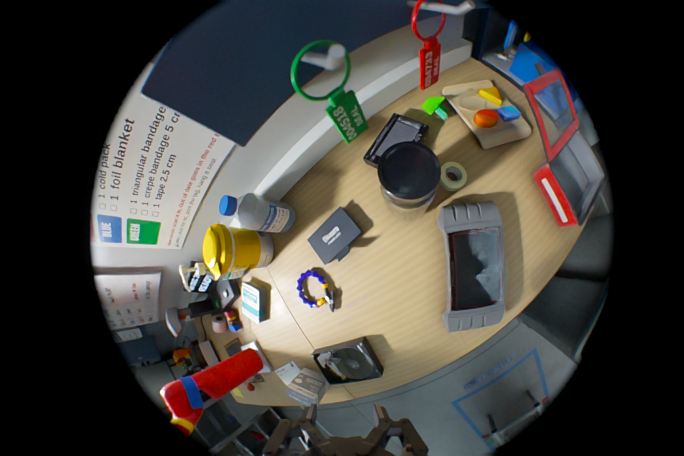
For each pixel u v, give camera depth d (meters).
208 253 0.258
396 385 0.271
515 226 0.227
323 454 0.051
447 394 0.846
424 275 0.283
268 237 0.392
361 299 0.317
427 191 0.157
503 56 0.223
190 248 0.334
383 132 0.300
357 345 0.286
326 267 0.348
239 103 0.063
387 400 1.004
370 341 0.302
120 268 0.148
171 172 0.170
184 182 0.205
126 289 0.179
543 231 0.200
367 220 0.327
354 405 1.090
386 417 0.108
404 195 0.164
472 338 0.235
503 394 0.642
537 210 0.208
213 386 0.209
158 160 0.137
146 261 0.222
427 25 0.170
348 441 0.071
